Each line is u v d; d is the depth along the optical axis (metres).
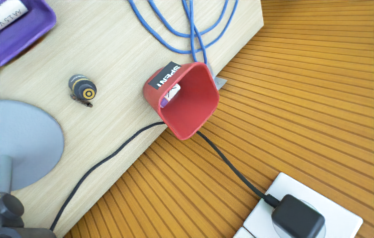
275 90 0.339
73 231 0.345
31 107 0.222
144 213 0.305
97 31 0.244
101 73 0.266
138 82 0.306
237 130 0.323
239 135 0.315
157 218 0.290
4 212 0.141
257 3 0.408
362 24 0.344
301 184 0.228
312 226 0.182
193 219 0.266
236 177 0.275
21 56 0.208
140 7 0.265
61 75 0.238
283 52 0.388
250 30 0.427
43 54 0.219
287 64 0.364
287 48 0.390
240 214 0.244
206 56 0.365
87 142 0.291
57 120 0.254
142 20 0.268
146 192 0.327
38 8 0.198
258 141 0.294
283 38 0.414
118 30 0.259
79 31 0.232
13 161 0.213
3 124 0.206
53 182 0.282
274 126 0.298
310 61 0.344
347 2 0.395
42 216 0.291
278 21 0.459
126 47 0.274
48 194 0.284
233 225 0.240
